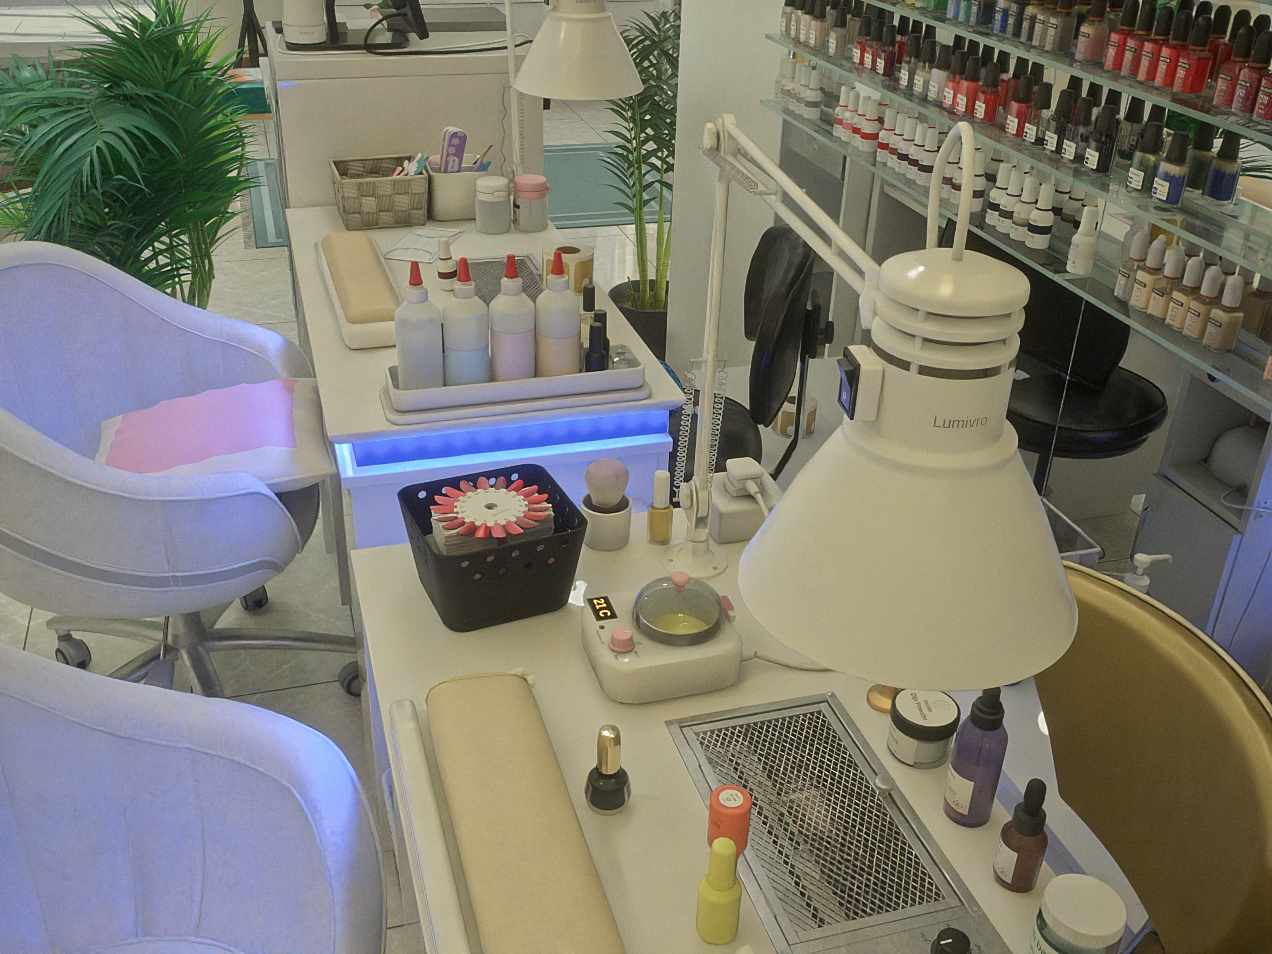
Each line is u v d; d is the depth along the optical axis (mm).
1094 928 812
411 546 1217
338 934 1176
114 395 2204
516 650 1154
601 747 950
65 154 2295
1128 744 1147
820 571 640
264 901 1230
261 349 2185
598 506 1294
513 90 2206
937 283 591
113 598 1779
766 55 2501
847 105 2099
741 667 1141
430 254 2096
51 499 1672
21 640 2417
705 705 1093
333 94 2240
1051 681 1232
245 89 4688
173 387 2231
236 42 6475
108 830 1215
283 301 3999
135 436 1960
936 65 1801
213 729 1190
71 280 2098
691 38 2898
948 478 617
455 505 1185
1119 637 1153
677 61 3273
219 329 2198
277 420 1946
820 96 2216
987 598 620
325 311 1865
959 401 606
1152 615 1137
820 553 641
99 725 1164
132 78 2325
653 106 3289
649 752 1038
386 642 1159
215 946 1174
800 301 1868
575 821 910
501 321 1541
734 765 1030
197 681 2090
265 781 1193
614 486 1273
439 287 1966
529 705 1016
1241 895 932
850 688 1119
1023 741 1609
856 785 1013
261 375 2206
